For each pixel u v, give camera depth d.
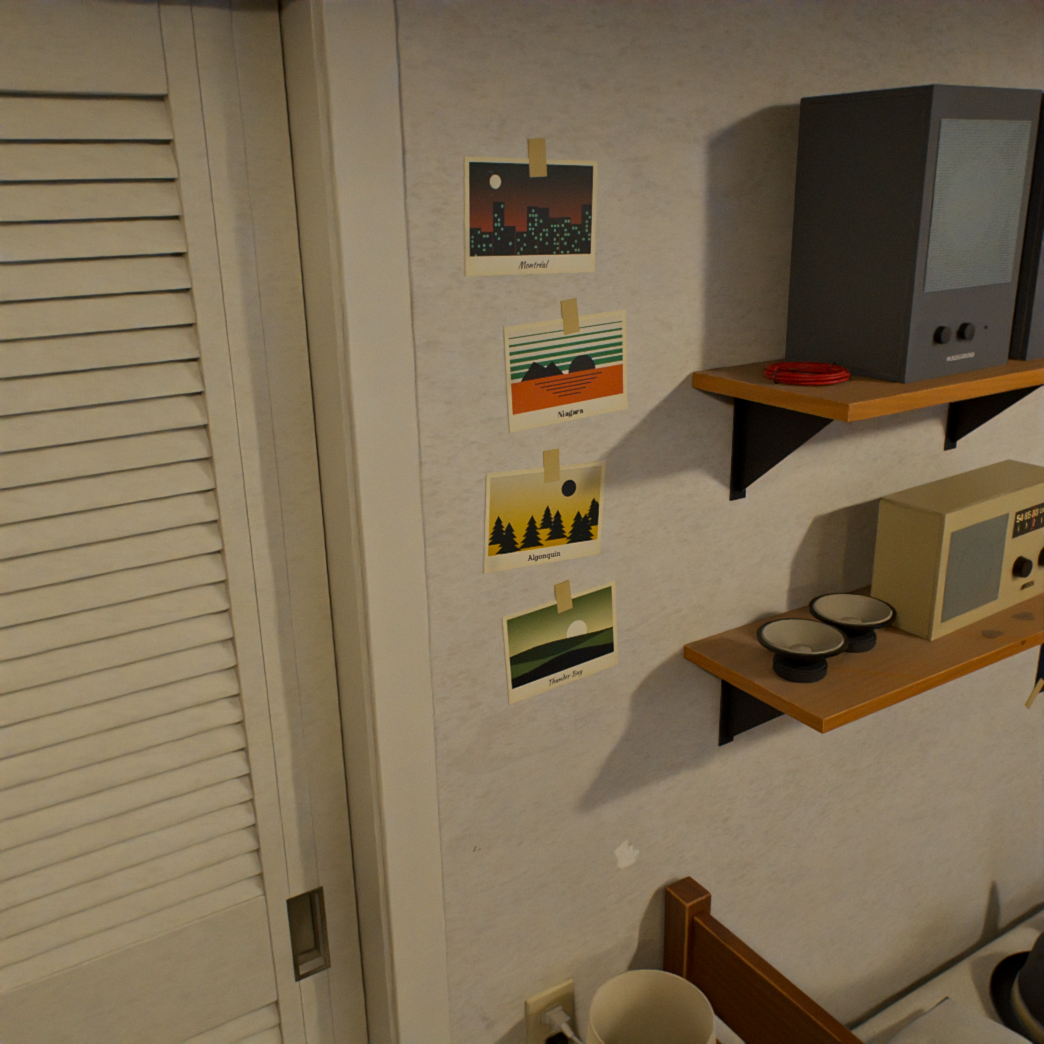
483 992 1.200
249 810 1.055
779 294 1.164
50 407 0.850
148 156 0.847
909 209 0.988
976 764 1.669
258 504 0.964
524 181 0.952
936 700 1.556
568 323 1.019
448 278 0.937
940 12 1.185
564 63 0.944
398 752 1.032
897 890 1.639
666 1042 1.268
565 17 0.932
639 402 1.095
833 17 1.101
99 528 0.899
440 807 1.093
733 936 1.248
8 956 0.953
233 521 0.956
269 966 1.108
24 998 0.968
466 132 0.910
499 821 1.144
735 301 1.131
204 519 0.944
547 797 1.173
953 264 1.024
